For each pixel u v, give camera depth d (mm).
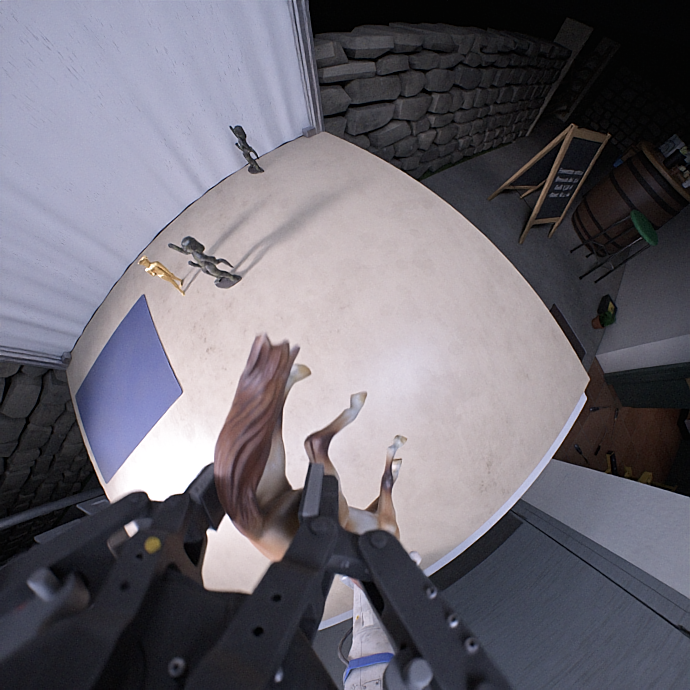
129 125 262
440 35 443
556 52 642
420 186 572
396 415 464
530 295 498
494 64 678
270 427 97
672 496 265
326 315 507
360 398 156
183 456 460
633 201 733
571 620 255
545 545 554
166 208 547
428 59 545
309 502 75
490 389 462
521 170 977
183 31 171
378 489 436
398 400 469
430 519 414
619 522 366
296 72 395
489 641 355
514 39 547
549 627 280
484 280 509
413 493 430
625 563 261
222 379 491
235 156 570
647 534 265
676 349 549
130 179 372
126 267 582
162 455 460
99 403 490
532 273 1322
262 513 86
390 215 551
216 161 543
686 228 674
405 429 457
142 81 206
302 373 158
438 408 462
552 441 425
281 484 114
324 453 124
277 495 106
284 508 90
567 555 439
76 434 827
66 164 216
